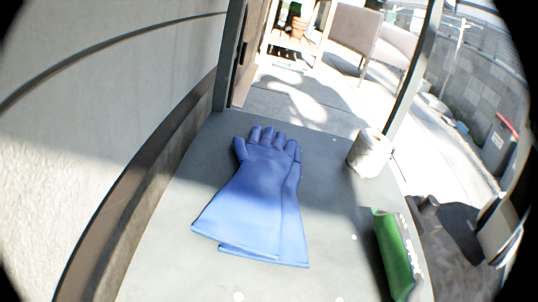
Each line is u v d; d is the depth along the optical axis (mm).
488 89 1723
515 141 1053
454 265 312
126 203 251
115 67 176
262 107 1107
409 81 431
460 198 869
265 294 231
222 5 455
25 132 83
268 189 349
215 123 491
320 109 1247
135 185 272
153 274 219
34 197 97
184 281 223
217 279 236
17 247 69
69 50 107
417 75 415
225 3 473
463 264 336
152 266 226
